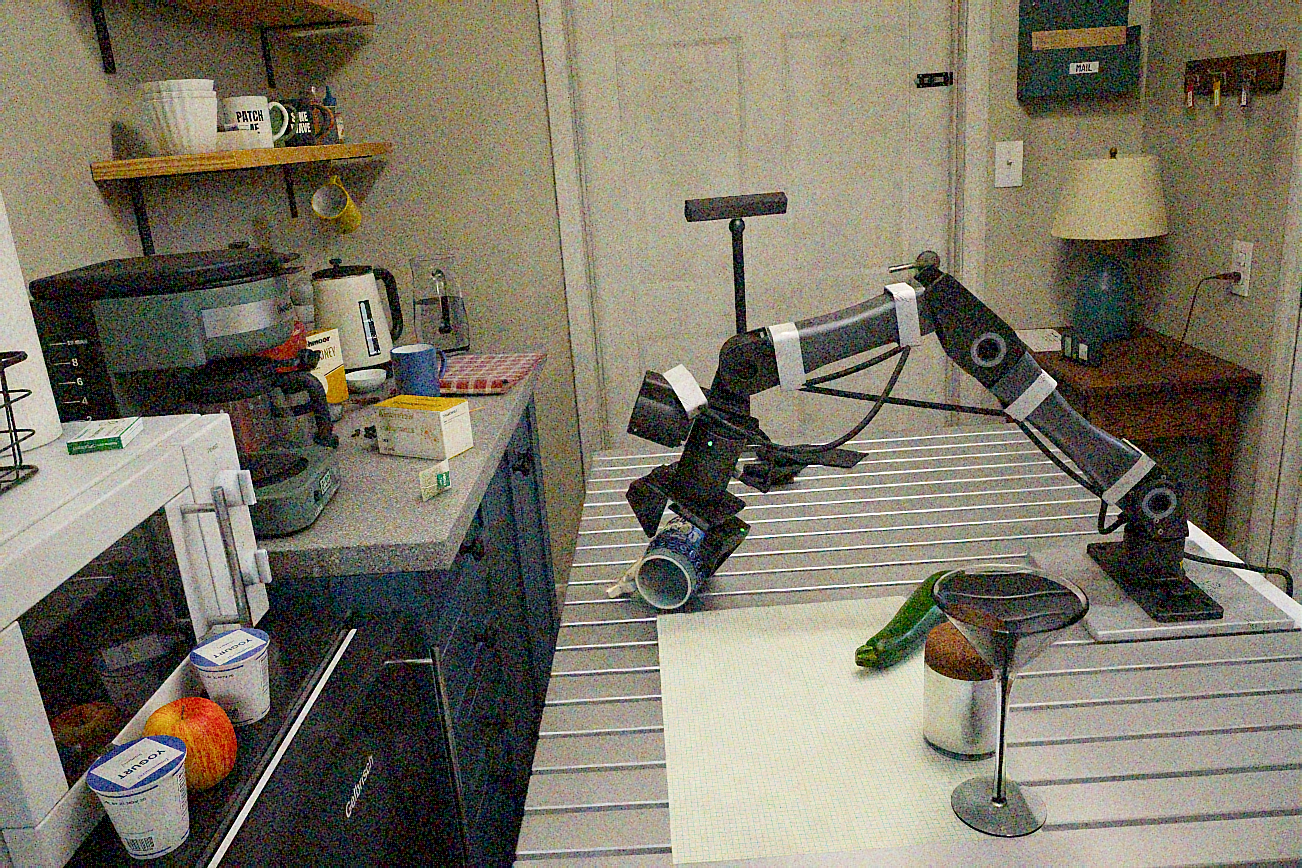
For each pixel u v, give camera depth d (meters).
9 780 0.696
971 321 1.014
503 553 1.780
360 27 2.420
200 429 1.008
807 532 1.377
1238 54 2.039
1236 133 2.068
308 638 1.093
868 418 1.003
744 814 0.826
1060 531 1.317
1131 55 2.349
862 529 1.372
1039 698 0.954
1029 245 2.566
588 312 2.623
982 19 2.386
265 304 1.162
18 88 1.369
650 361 2.762
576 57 2.515
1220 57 2.083
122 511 0.849
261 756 0.888
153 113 1.546
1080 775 0.840
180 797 0.766
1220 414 2.071
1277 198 1.943
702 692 1.009
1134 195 2.213
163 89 1.528
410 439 1.460
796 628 1.120
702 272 2.684
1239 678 0.958
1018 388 1.045
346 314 1.921
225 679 0.907
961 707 0.855
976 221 2.534
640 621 1.170
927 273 1.071
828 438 1.768
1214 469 2.118
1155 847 0.752
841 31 2.492
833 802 0.832
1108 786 0.824
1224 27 2.081
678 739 0.934
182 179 1.834
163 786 0.746
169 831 0.761
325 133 2.171
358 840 0.940
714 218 1.622
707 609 1.181
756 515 1.449
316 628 1.115
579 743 0.940
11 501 0.823
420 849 1.143
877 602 1.165
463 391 1.792
